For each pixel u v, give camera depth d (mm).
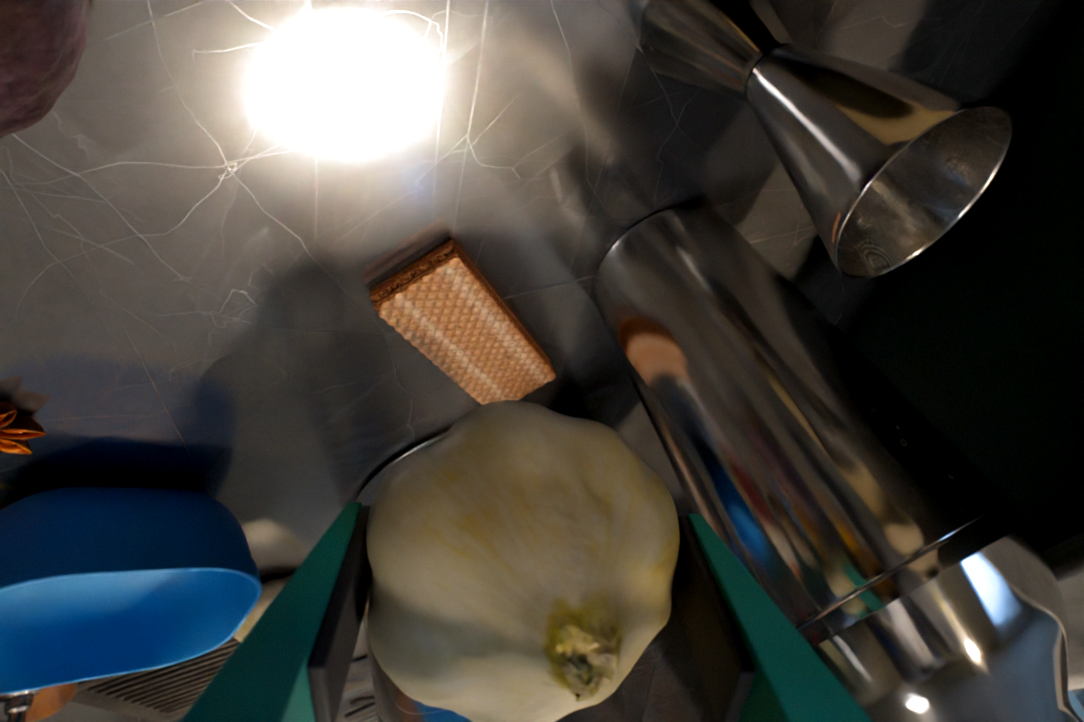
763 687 66
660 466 421
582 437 87
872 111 109
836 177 113
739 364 178
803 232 269
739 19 142
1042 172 244
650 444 384
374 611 80
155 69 121
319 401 228
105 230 143
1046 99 235
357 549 83
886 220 138
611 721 193
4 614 220
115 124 126
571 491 78
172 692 390
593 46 160
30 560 169
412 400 251
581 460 83
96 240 144
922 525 139
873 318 357
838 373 169
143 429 201
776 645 70
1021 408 280
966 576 131
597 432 88
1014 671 127
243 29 123
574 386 293
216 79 128
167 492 216
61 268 146
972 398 305
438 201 180
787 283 201
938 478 146
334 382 224
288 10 123
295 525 291
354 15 130
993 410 295
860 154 108
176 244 155
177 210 148
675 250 208
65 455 194
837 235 115
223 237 159
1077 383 253
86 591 242
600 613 70
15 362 160
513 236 204
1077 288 243
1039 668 128
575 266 228
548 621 67
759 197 238
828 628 141
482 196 186
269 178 152
